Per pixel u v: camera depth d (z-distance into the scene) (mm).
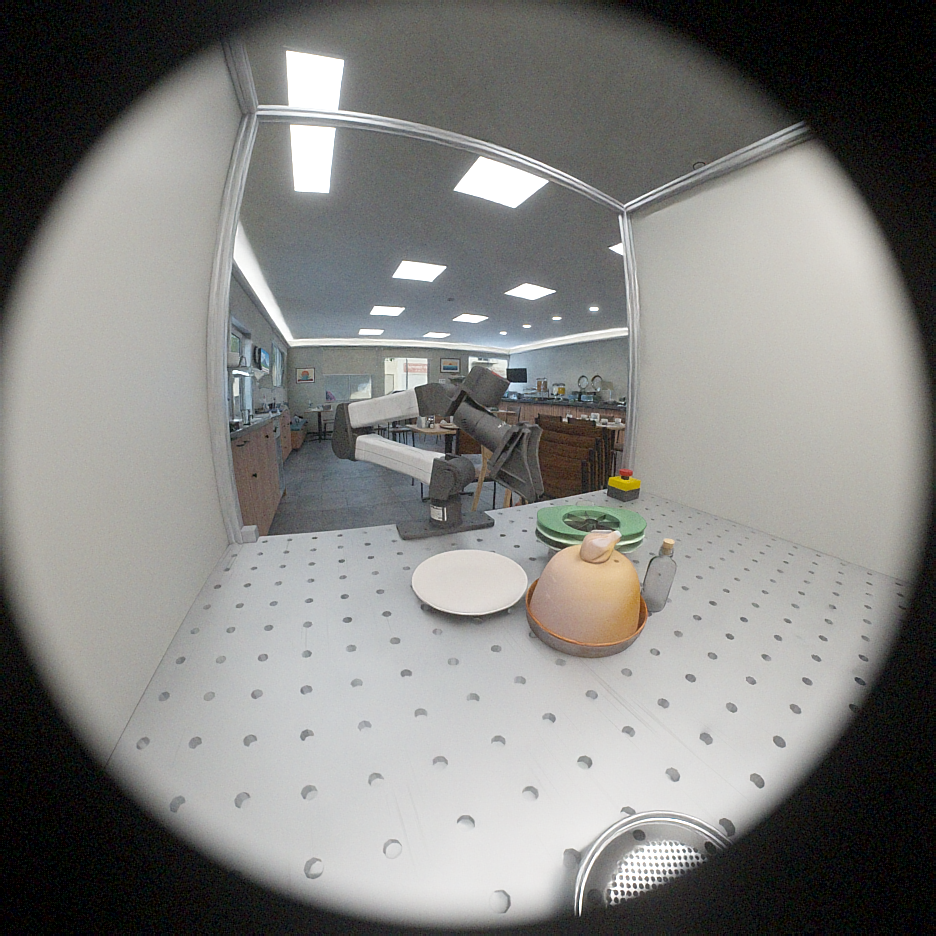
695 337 628
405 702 225
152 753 115
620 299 4220
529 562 486
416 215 2268
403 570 462
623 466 876
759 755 117
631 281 755
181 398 338
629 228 728
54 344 116
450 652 293
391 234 2600
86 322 145
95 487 165
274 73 704
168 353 293
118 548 185
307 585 398
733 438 563
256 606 332
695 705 182
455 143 502
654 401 780
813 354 366
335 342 8219
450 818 122
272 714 187
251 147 364
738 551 435
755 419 507
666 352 720
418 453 612
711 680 203
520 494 505
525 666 270
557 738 182
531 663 273
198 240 320
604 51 641
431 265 3407
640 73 701
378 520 2588
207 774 118
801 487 411
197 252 326
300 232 2313
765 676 183
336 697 221
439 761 174
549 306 5093
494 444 523
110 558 171
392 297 4725
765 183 352
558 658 276
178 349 319
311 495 3161
